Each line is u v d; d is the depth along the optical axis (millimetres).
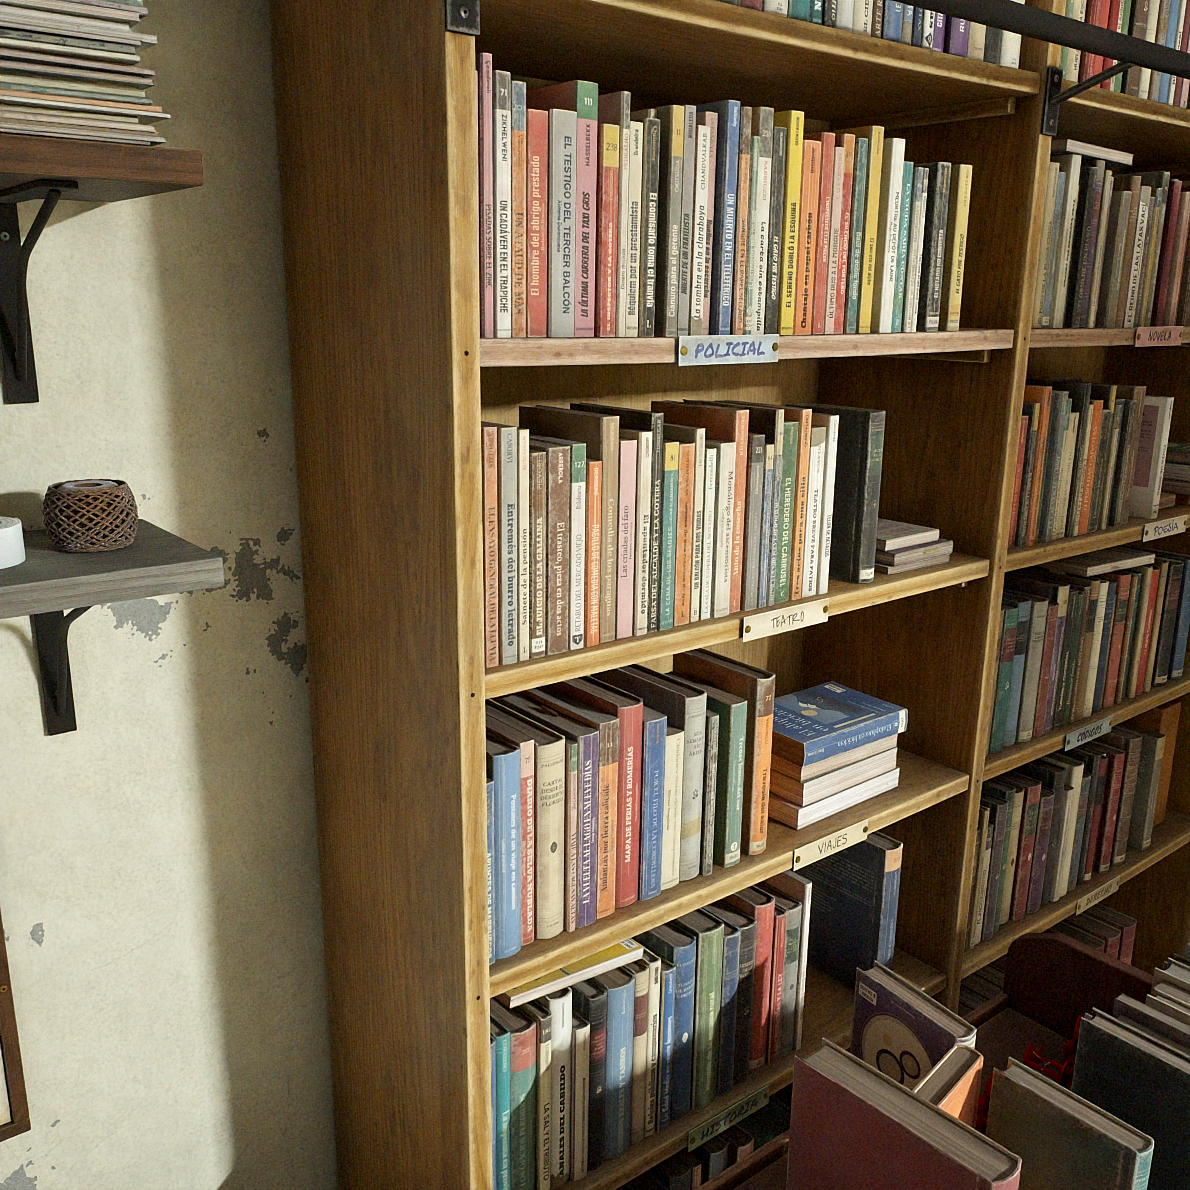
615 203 993
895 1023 1236
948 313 1324
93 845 1119
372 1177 1297
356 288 1002
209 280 1075
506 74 899
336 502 1101
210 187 1058
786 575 1245
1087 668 1725
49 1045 1134
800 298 1164
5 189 882
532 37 1047
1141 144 1718
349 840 1201
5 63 760
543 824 1099
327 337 1062
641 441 1069
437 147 866
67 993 1134
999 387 1411
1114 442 1630
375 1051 1234
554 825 1105
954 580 1418
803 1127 1039
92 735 1096
